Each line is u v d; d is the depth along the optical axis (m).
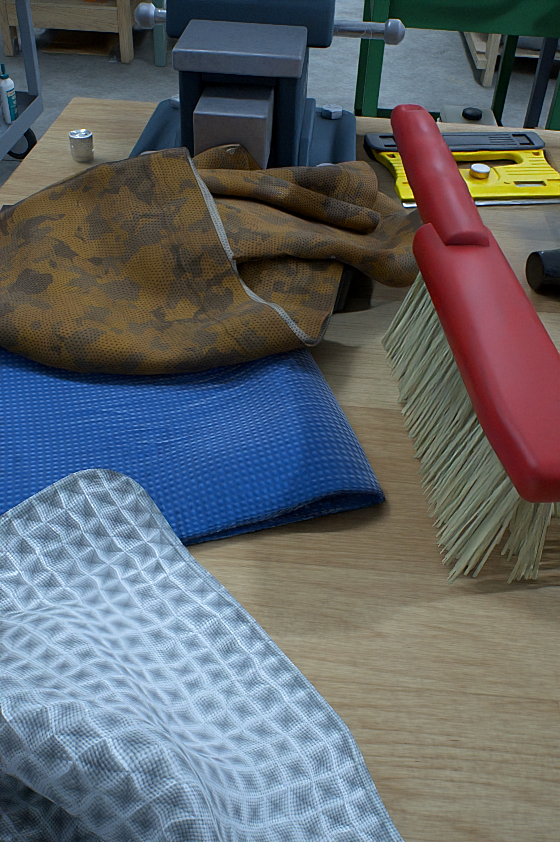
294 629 0.265
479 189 0.525
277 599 0.274
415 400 0.347
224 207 0.405
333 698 0.247
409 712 0.244
